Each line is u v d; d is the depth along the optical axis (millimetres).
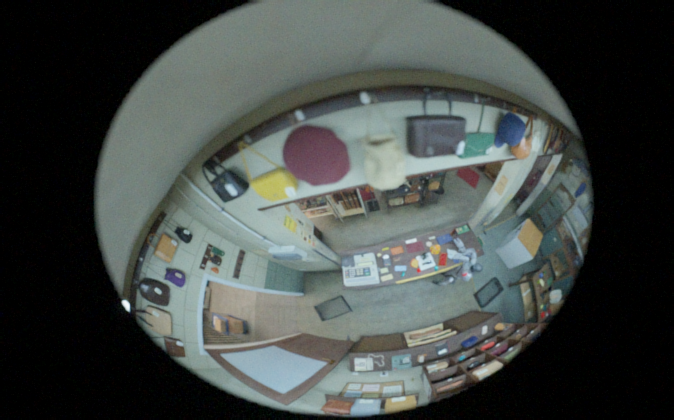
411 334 1112
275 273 1839
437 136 360
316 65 145
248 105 253
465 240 1397
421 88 292
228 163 509
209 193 646
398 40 59
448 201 2896
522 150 303
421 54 100
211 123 197
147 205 191
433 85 280
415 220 2851
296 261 1835
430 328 1088
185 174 489
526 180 1478
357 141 499
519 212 1646
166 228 530
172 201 647
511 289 807
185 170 467
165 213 543
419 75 257
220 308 1951
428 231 2556
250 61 56
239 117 344
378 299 1875
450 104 278
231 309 1966
